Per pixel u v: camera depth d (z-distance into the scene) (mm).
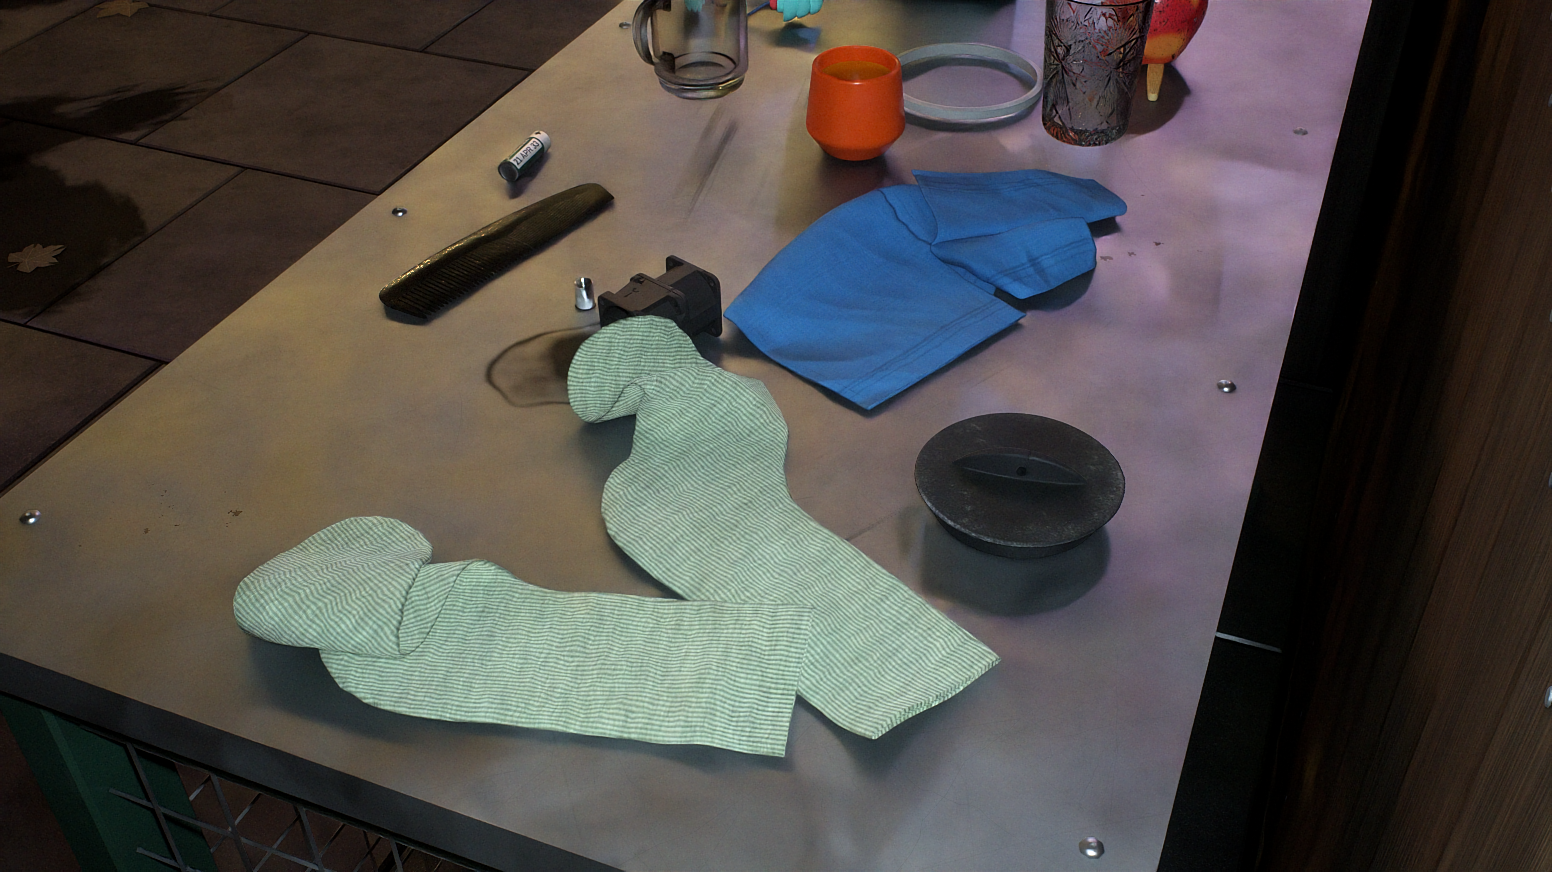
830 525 714
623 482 732
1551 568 453
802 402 792
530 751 607
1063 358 821
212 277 2633
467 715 618
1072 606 669
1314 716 1224
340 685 634
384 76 3283
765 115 1060
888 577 677
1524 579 481
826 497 730
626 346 783
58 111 3162
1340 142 2104
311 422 783
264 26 3508
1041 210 917
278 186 2892
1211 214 943
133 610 674
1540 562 466
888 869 561
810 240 872
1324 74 1103
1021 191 936
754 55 1140
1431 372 923
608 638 650
